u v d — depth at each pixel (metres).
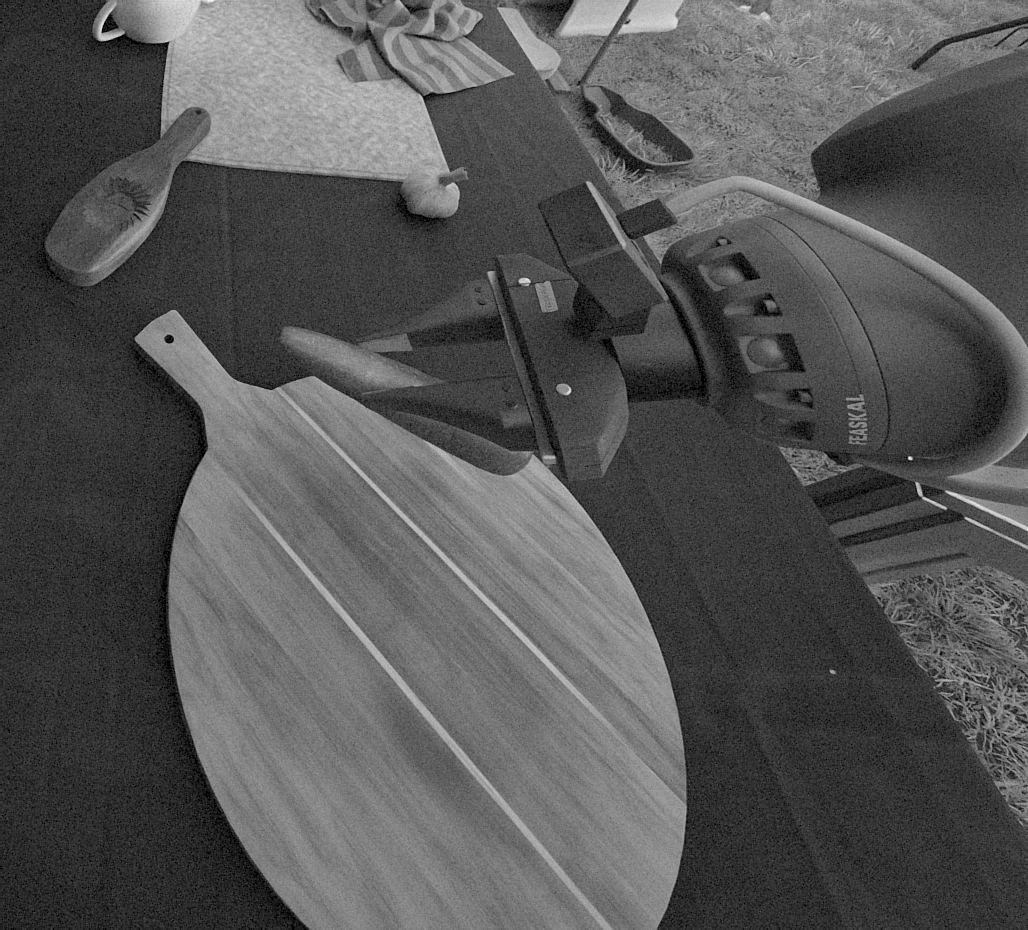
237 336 0.492
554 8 2.444
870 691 0.354
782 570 0.397
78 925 0.275
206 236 0.564
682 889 0.295
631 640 0.351
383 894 0.277
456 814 0.296
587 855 0.289
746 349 0.239
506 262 0.337
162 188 0.564
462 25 0.836
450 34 0.816
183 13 0.739
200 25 0.815
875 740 0.339
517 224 0.600
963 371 0.206
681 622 0.372
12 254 0.535
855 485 0.468
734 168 1.805
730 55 2.278
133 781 0.309
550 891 0.280
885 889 0.299
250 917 0.280
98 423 0.435
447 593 0.361
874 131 0.244
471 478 0.409
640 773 0.311
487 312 0.324
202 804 0.305
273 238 0.567
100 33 0.750
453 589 0.363
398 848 0.287
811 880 0.300
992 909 0.297
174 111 0.683
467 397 0.295
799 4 2.573
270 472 0.403
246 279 0.532
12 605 0.357
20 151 0.628
